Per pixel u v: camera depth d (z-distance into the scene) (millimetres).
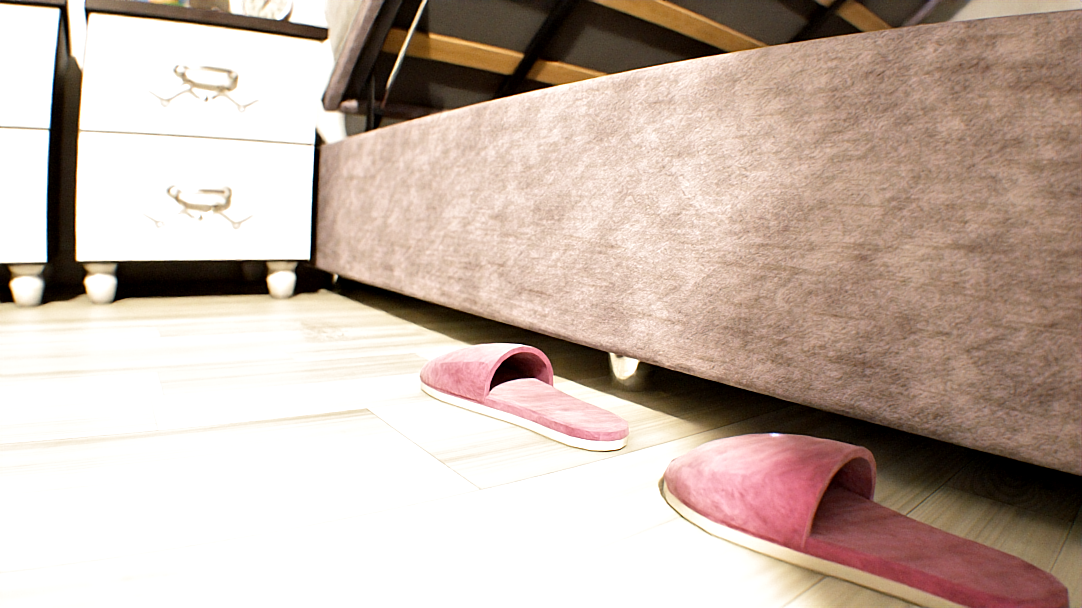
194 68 932
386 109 1298
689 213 494
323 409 522
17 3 765
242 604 239
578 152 599
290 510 333
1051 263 287
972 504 364
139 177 937
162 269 1308
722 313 471
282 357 697
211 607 233
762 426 539
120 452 378
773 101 428
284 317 963
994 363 313
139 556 261
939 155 336
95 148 885
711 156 475
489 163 724
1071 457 276
